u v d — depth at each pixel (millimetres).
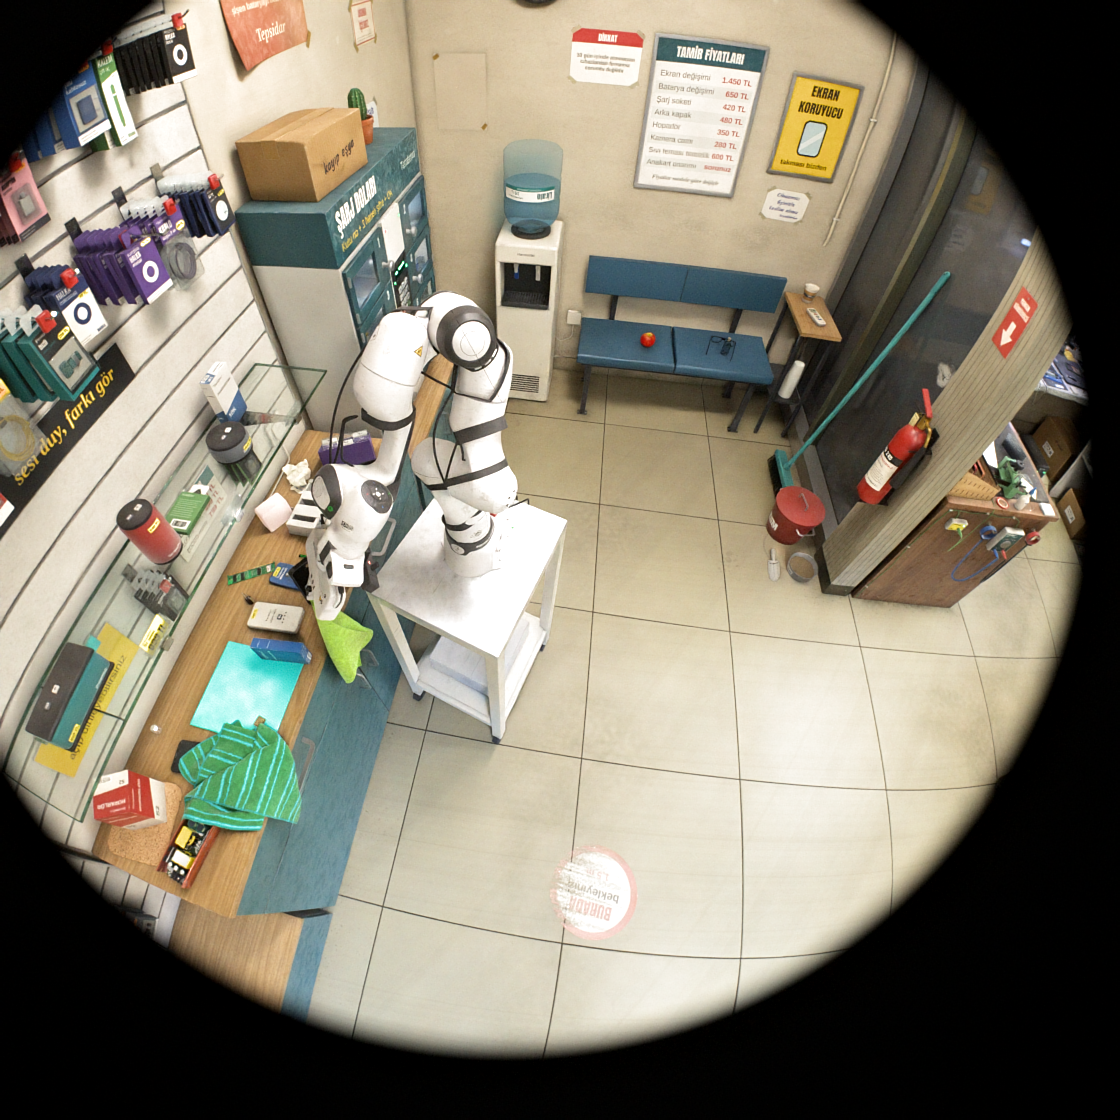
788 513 2292
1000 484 1691
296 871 1161
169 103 911
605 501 2613
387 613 1384
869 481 1802
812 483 2557
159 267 838
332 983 1354
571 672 2048
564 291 2901
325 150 1186
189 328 1110
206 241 1114
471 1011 1315
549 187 2206
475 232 2723
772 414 3039
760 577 2321
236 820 947
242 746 1047
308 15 1324
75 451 854
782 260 2529
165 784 1003
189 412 1151
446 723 1920
